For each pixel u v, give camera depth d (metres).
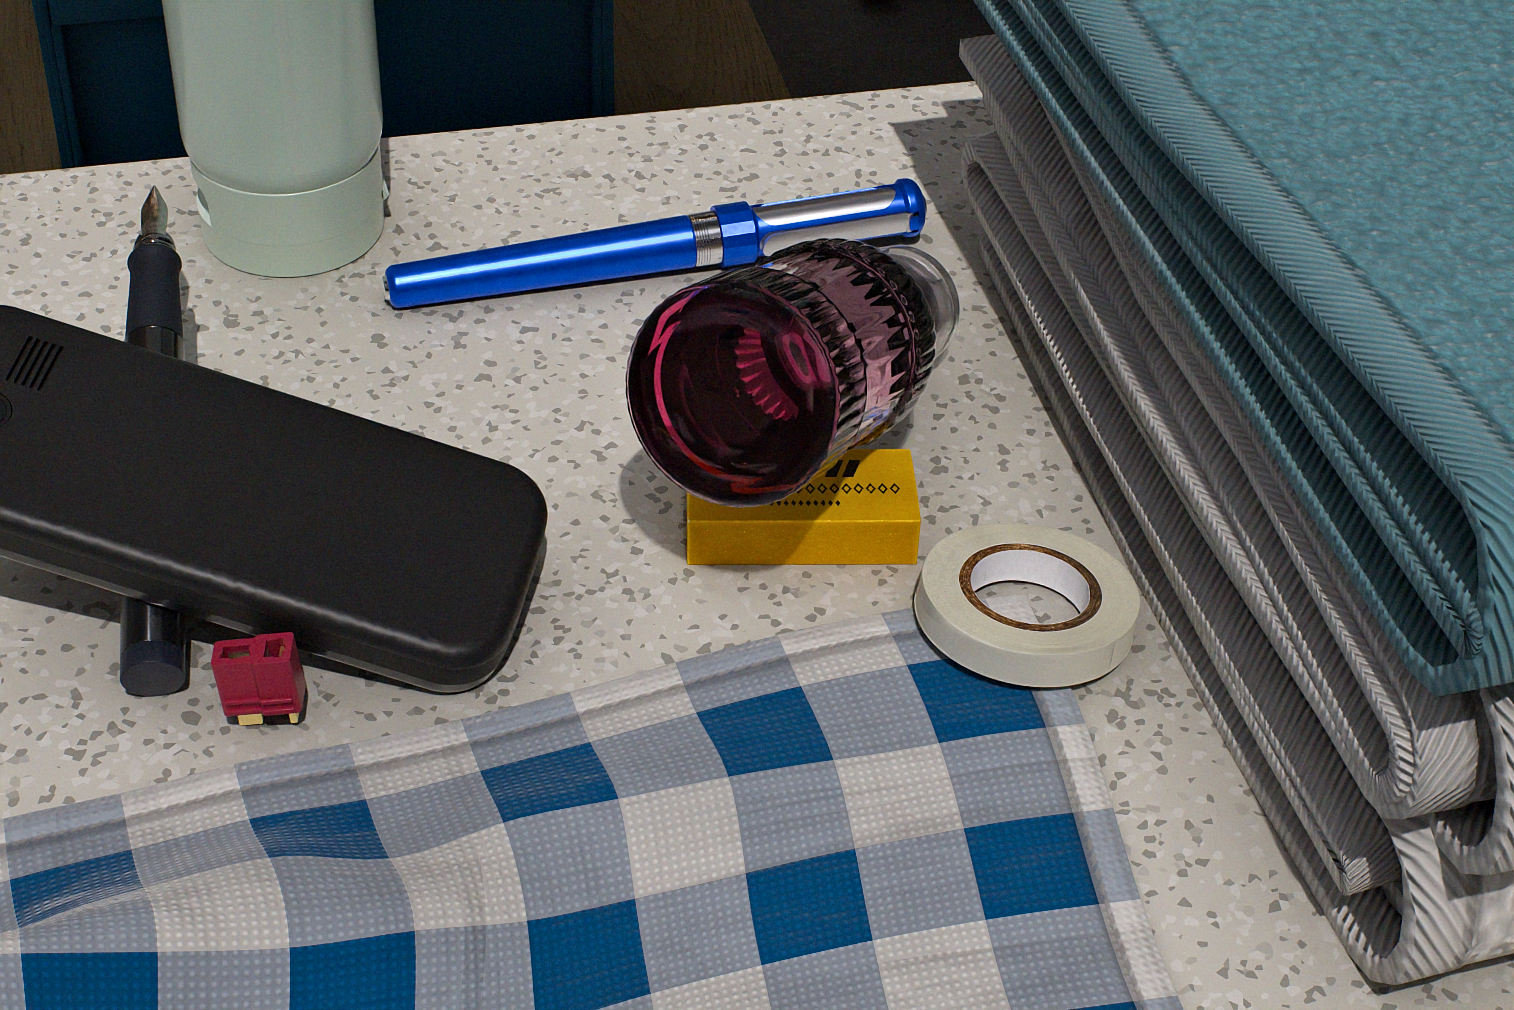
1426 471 0.422
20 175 0.662
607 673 0.527
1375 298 0.435
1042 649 0.519
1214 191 0.469
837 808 0.497
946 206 0.664
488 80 1.840
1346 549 0.440
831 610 0.544
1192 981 0.470
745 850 0.488
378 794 0.496
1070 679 0.522
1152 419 0.523
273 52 0.587
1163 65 0.507
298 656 0.508
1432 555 0.408
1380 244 0.452
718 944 0.471
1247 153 0.478
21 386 0.522
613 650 0.532
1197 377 0.504
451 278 0.618
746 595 0.547
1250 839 0.497
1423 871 0.447
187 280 0.628
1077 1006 0.462
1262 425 0.468
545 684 0.524
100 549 0.504
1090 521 0.569
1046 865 0.488
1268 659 0.503
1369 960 0.467
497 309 0.623
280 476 0.524
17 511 0.503
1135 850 0.494
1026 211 0.602
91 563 0.506
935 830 0.495
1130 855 0.493
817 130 0.691
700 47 2.085
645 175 0.671
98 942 0.443
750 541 0.550
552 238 0.626
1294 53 0.510
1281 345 0.455
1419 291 0.439
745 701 0.519
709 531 0.547
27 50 2.048
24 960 0.438
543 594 0.545
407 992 0.455
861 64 2.459
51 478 0.510
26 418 0.517
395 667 0.513
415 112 1.844
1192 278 0.500
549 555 0.555
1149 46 0.513
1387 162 0.479
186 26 0.588
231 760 0.505
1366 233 0.455
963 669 0.529
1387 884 0.479
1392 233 0.456
